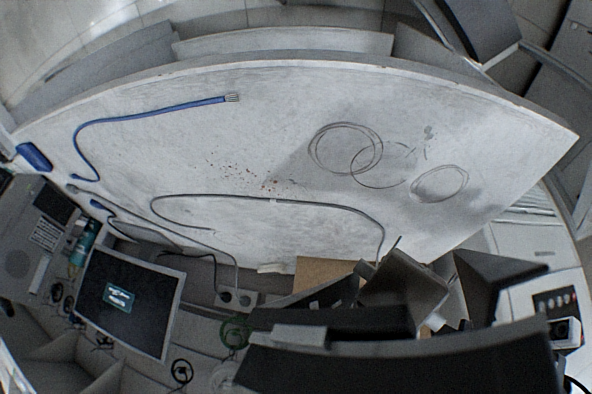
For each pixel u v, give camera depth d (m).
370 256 0.440
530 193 0.453
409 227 0.310
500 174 0.181
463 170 0.189
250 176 0.247
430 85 0.125
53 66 0.688
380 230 0.328
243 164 0.230
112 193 0.346
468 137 0.154
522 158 0.153
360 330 0.052
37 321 0.411
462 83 0.118
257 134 0.191
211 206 0.327
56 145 0.219
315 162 0.215
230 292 0.595
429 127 0.156
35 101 0.240
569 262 0.295
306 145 0.196
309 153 0.205
